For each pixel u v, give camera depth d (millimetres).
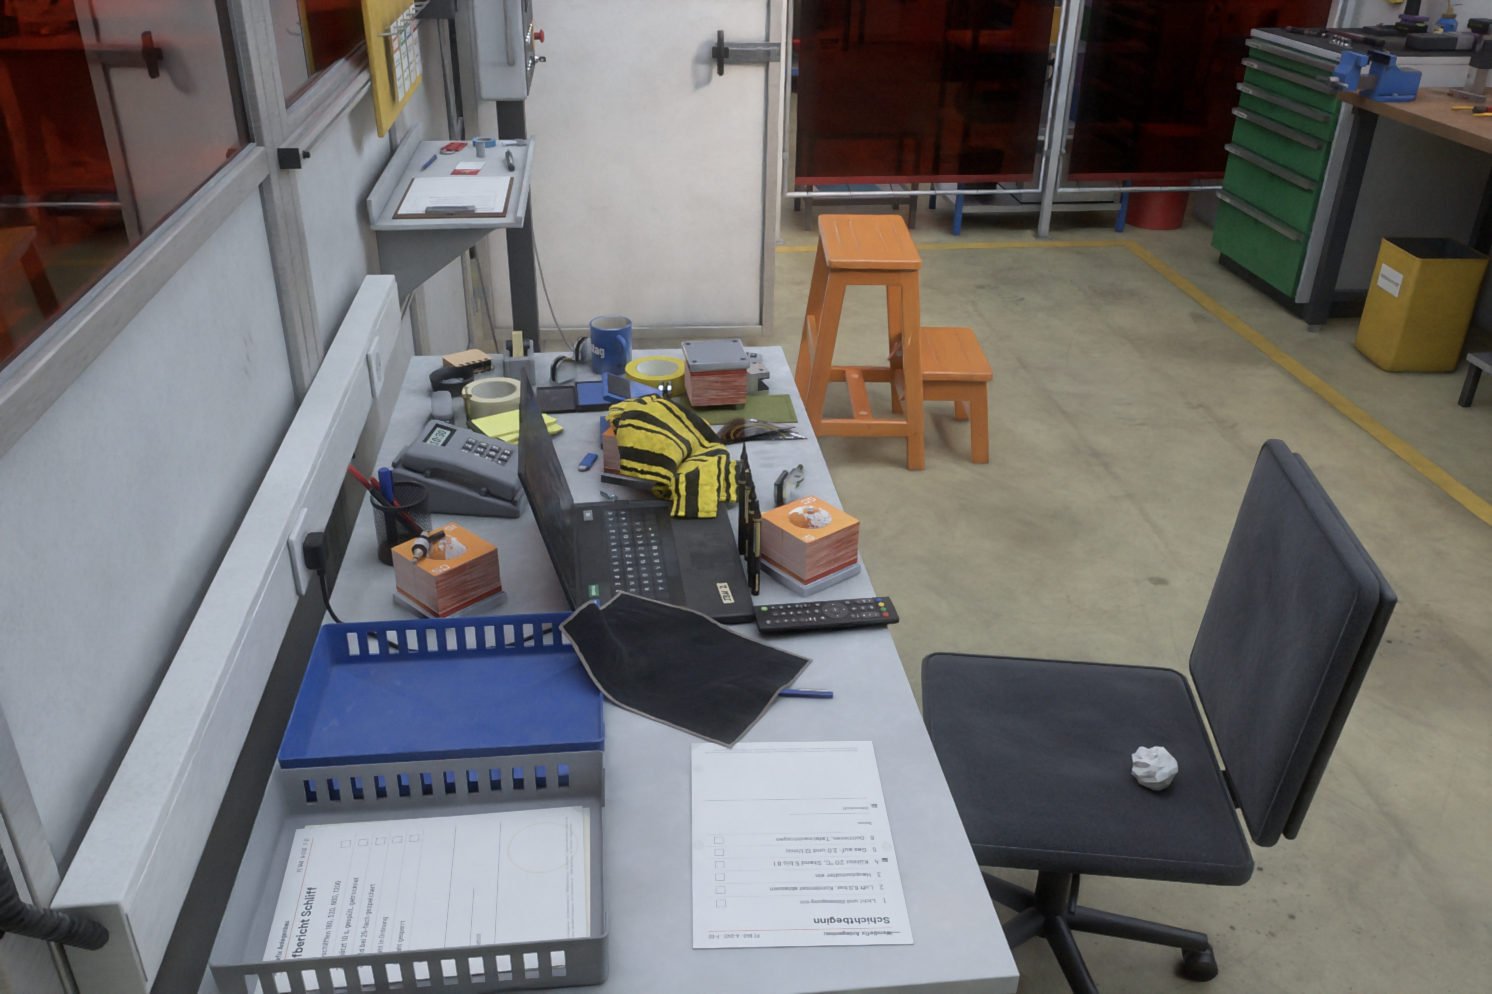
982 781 1772
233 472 1563
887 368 3966
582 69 4011
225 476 1530
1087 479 3640
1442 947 2109
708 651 1581
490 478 1864
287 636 1787
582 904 1197
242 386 1616
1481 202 4618
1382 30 4891
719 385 2211
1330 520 1590
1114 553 3263
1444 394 4240
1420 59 4444
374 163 2624
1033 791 1752
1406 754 2556
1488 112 4010
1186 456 3785
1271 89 4937
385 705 1471
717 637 1607
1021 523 3400
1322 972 2059
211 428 1484
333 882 1218
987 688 1983
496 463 1958
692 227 4285
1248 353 4557
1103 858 1666
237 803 1527
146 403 1278
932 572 3167
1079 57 6609
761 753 1406
